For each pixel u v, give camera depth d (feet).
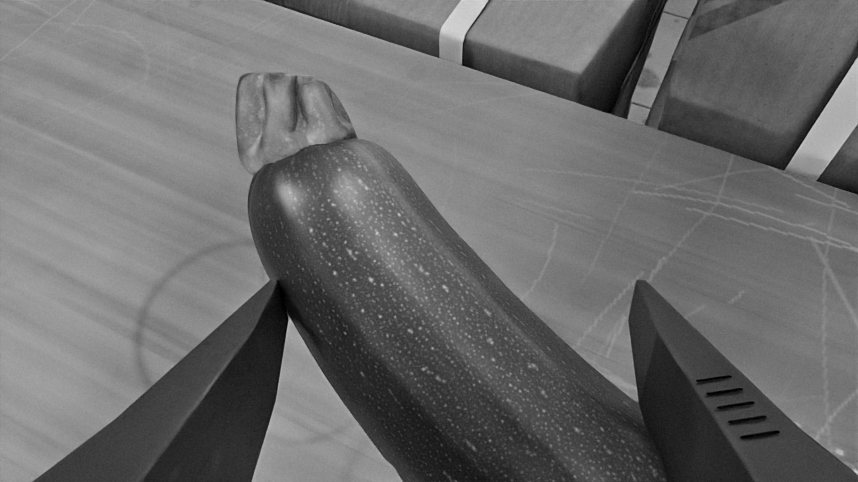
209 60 1.137
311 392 0.821
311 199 0.374
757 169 0.976
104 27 1.191
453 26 1.256
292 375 0.833
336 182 0.376
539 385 0.354
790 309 0.857
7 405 0.826
